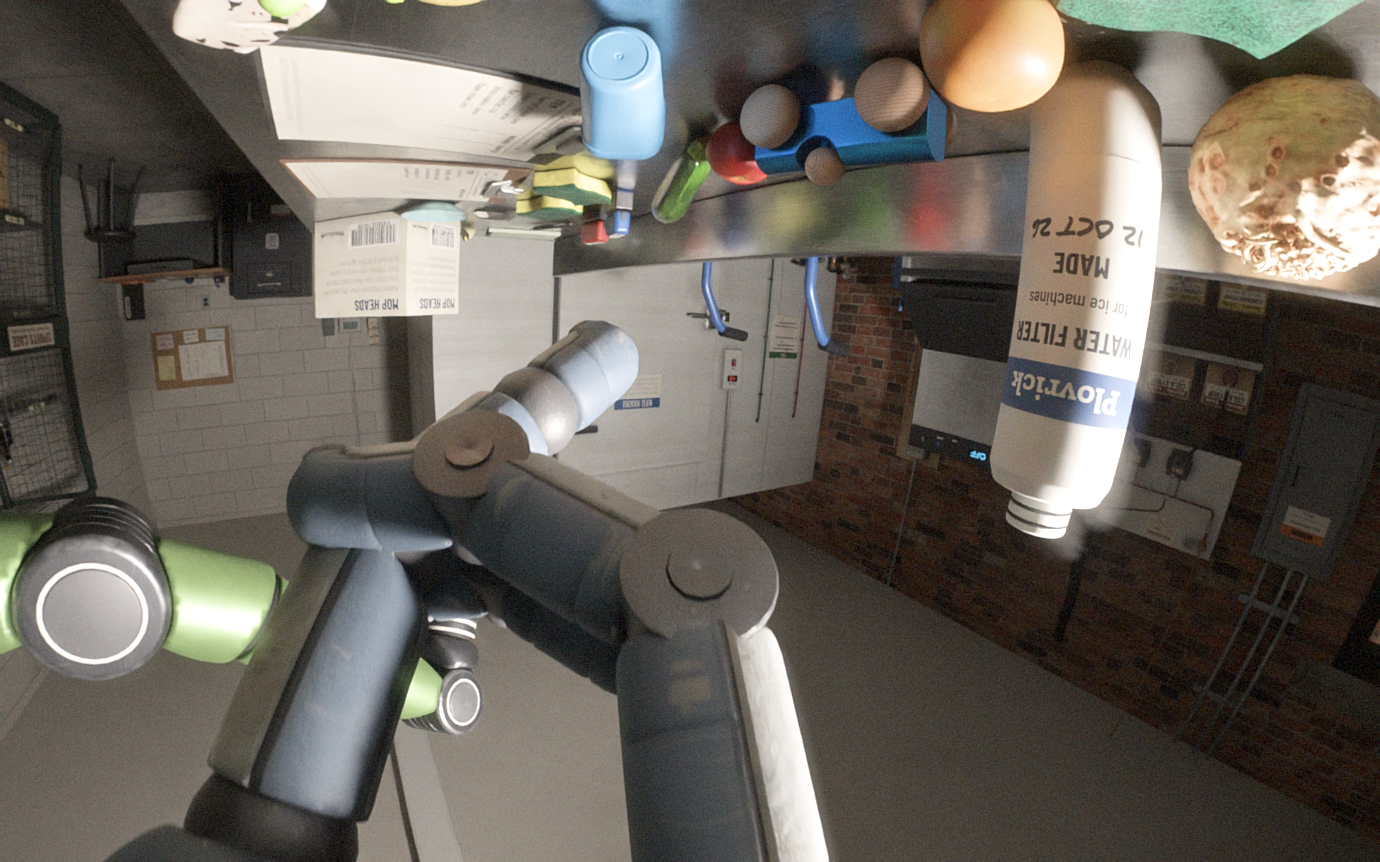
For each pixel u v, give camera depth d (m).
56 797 0.972
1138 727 1.979
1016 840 1.494
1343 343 1.169
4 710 1.098
